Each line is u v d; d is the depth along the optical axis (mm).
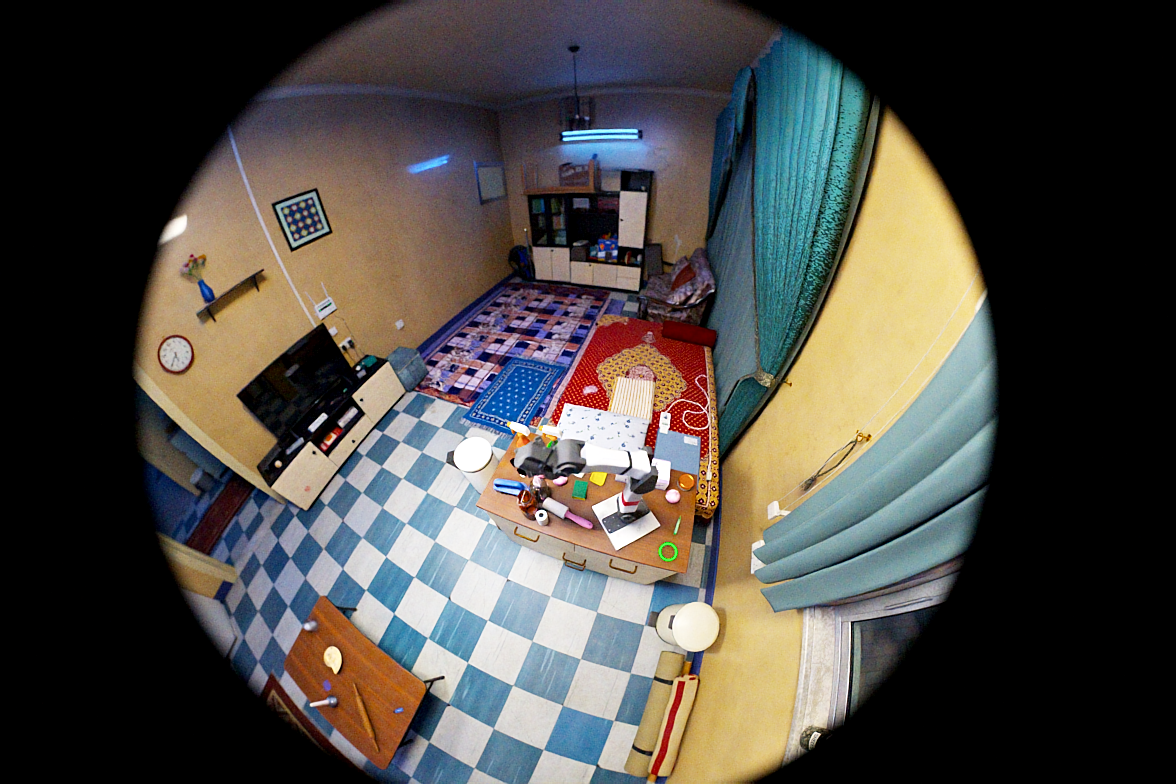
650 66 1558
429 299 3144
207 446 995
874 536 288
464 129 2540
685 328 2317
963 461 139
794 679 386
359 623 1123
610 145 2939
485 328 3562
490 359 3038
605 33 1035
